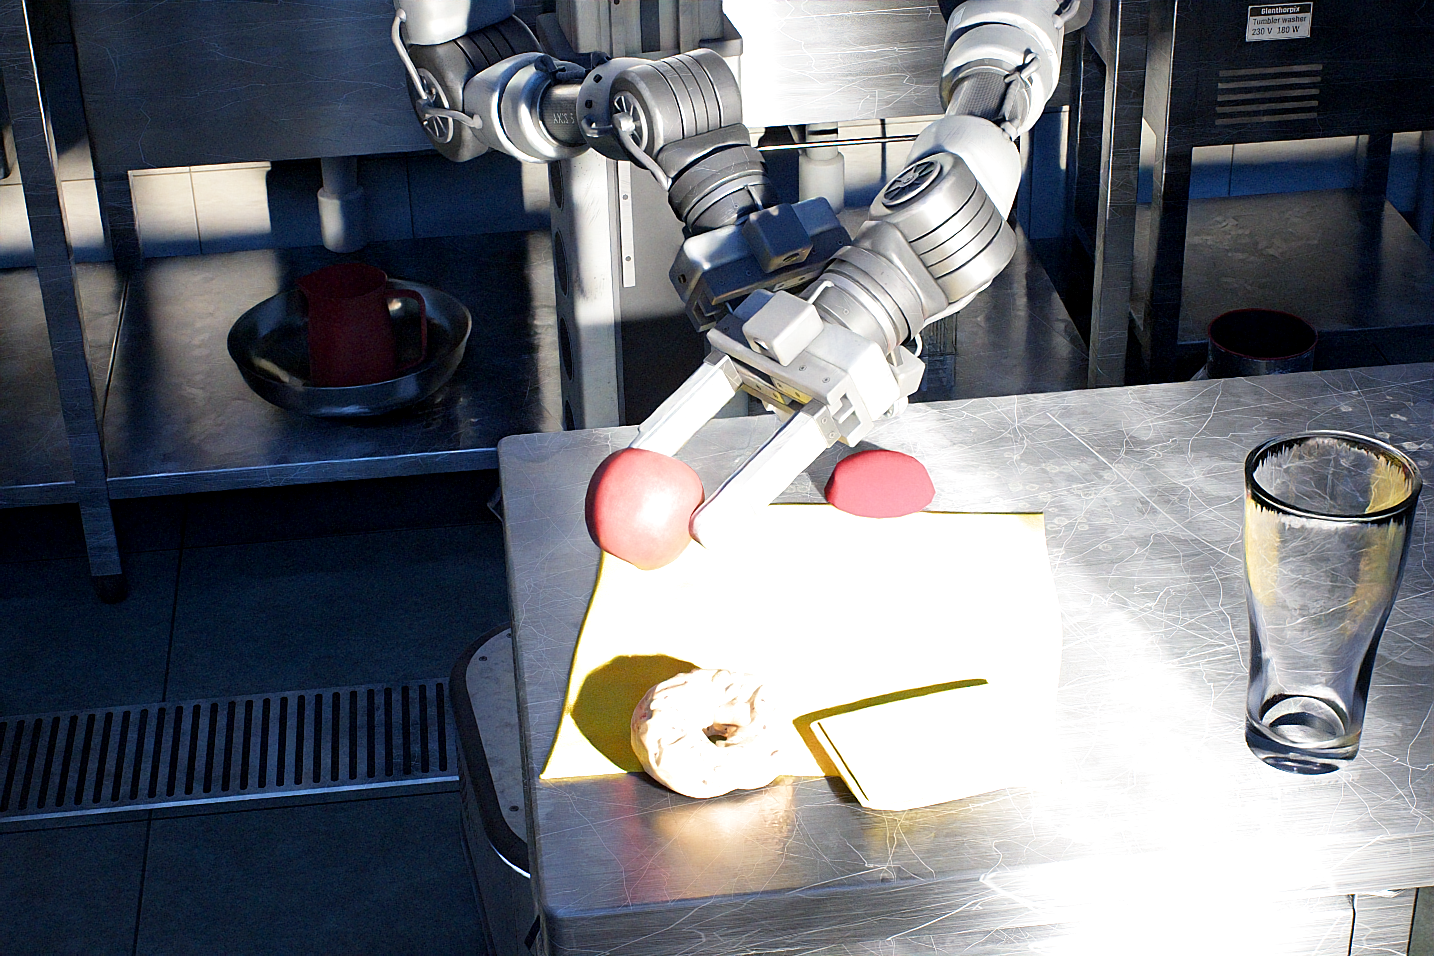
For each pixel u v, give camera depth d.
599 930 1.273
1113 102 2.916
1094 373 3.104
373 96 2.851
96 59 2.790
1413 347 3.599
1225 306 3.362
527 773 1.374
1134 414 1.696
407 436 3.078
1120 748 1.374
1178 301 3.238
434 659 2.978
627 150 1.695
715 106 1.667
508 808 2.310
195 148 2.857
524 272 3.469
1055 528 1.573
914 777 1.337
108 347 3.303
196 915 2.587
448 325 3.219
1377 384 1.724
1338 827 1.311
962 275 1.518
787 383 1.478
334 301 3.057
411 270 3.483
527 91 1.825
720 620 1.491
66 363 2.921
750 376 1.518
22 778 2.791
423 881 2.625
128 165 2.857
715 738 1.389
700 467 1.648
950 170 1.508
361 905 2.595
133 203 3.461
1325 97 3.120
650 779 1.360
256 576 3.145
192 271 3.497
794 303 1.476
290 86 2.833
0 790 2.773
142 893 2.620
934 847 1.305
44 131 2.777
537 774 1.367
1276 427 1.676
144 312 3.390
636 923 1.274
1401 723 1.388
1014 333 3.276
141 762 2.815
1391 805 1.326
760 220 1.614
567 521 1.594
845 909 1.286
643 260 2.248
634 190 2.212
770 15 2.860
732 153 1.644
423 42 1.908
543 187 3.571
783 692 1.426
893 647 1.462
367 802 2.743
